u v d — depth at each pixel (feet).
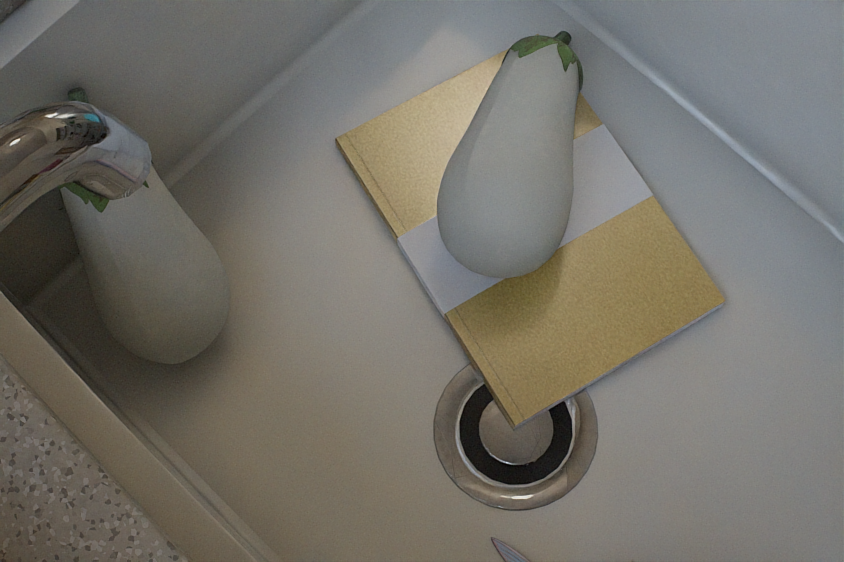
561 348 2.474
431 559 2.376
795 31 2.229
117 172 1.137
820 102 2.328
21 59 1.967
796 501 2.407
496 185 2.315
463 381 2.485
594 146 2.614
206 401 2.477
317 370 2.498
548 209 2.335
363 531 2.394
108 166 1.117
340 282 2.557
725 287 2.552
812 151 2.467
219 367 2.500
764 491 2.415
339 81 2.705
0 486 1.594
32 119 1.048
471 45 2.733
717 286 2.552
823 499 2.408
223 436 2.454
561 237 2.395
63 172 1.064
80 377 1.816
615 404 2.474
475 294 2.509
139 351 2.349
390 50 2.729
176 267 2.256
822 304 2.539
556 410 2.469
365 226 2.596
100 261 2.214
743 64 2.434
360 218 2.602
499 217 2.311
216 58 2.448
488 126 2.394
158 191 2.213
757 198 2.616
